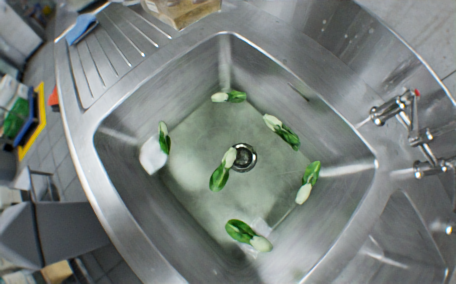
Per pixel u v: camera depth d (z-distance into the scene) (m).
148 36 0.378
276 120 0.378
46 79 1.515
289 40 0.355
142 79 0.318
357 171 0.308
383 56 0.236
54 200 0.980
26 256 0.270
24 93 1.147
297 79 0.321
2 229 0.214
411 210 0.225
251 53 0.375
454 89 0.134
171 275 0.197
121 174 0.301
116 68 0.343
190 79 0.429
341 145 0.338
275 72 0.360
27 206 0.393
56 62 0.373
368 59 0.272
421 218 0.203
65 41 0.419
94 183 0.244
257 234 0.303
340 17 0.257
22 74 1.687
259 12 0.397
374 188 0.237
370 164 0.271
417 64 0.178
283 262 0.269
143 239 0.216
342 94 0.303
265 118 0.386
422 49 0.161
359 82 0.317
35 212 0.426
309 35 0.359
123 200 0.244
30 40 1.604
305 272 0.201
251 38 0.354
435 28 0.115
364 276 0.388
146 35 0.377
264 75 0.401
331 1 0.244
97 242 0.776
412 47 0.173
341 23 0.266
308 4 0.291
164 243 0.245
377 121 0.273
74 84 0.331
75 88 0.326
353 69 0.325
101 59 0.360
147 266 0.200
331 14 0.268
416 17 0.135
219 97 0.403
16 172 1.033
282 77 0.354
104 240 0.849
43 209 0.485
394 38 0.190
